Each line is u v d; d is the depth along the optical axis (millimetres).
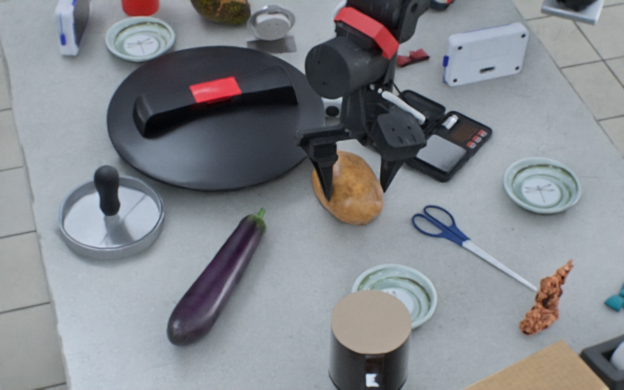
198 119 1473
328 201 1395
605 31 3050
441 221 1438
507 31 1587
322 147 1327
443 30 1709
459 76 1609
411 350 1297
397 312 1200
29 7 1719
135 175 1479
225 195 1458
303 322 1321
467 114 1580
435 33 1704
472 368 1282
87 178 1472
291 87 1493
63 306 1327
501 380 1100
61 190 1456
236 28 1698
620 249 1414
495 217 1445
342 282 1364
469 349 1301
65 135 1527
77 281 1353
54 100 1575
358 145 1530
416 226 1425
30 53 1644
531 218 1446
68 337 1296
